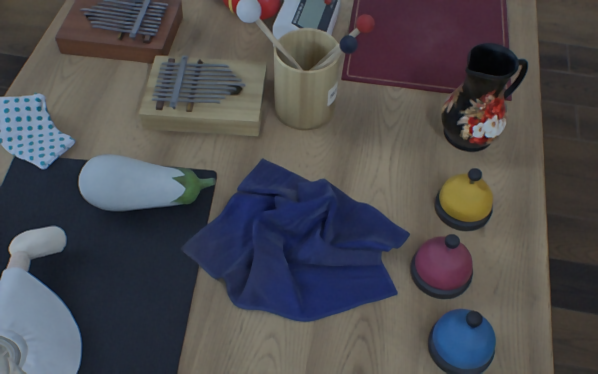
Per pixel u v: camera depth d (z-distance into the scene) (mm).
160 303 836
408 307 846
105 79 1080
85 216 912
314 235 873
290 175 969
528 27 1189
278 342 813
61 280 852
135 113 1037
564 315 1781
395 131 1028
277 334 819
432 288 847
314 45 1005
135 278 856
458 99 959
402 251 897
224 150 996
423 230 918
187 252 880
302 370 792
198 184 908
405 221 927
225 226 912
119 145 996
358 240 874
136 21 1099
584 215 1983
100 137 1005
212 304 842
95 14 1108
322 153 998
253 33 1159
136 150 991
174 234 898
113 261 871
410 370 796
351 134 1022
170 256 877
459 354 765
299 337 818
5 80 2261
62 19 1168
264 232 876
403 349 812
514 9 1219
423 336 823
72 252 877
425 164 990
